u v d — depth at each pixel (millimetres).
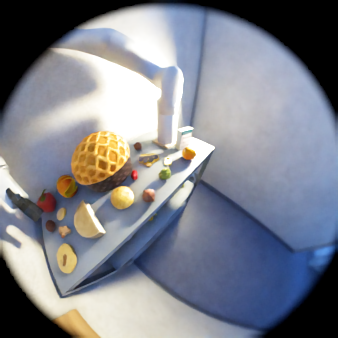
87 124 262
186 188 767
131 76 247
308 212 325
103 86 207
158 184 302
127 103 335
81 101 187
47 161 189
